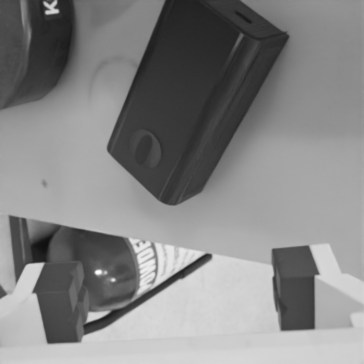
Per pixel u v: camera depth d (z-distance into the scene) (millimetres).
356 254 297
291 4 280
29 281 153
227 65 275
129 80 360
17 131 449
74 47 382
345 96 276
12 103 383
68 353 111
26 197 468
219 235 351
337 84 277
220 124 297
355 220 292
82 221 431
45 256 797
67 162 422
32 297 147
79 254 692
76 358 109
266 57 278
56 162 430
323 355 102
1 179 483
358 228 292
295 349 104
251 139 316
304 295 144
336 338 106
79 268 161
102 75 373
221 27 271
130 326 946
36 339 150
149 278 734
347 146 283
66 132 413
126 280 703
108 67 368
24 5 339
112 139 340
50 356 110
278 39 277
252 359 103
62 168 427
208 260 900
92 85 382
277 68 294
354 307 131
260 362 102
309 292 143
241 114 305
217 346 108
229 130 309
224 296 1145
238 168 328
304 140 296
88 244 693
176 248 764
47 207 454
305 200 306
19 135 449
